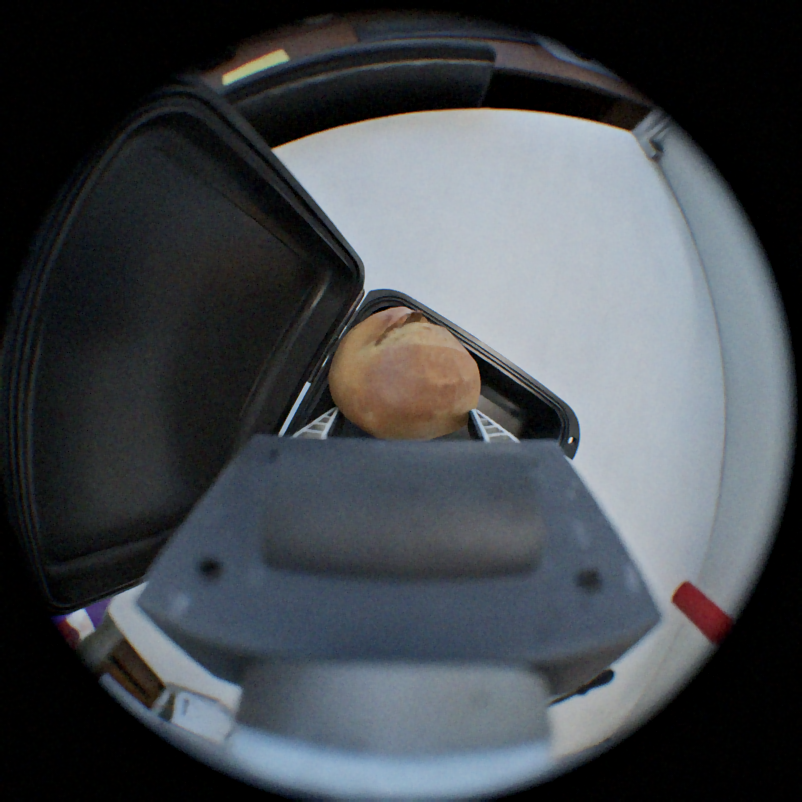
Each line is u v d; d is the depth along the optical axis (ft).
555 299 0.919
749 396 0.733
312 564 0.180
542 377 0.952
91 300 0.242
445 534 0.178
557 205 0.871
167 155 0.211
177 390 0.485
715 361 0.903
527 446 0.336
